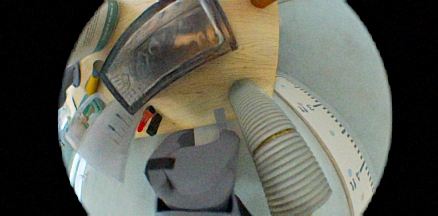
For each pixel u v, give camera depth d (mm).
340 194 65
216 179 57
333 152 140
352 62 102
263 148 89
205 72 167
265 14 100
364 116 99
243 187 153
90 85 62
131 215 77
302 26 258
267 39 136
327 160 143
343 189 68
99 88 101
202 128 276
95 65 55
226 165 64
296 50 394
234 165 88
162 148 75
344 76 169
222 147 86
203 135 257
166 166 53
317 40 226
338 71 192
